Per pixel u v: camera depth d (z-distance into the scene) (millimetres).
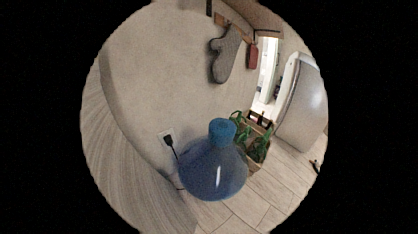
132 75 149
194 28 175
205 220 252
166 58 189
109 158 56
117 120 163
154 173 221
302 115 424
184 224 119
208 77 326
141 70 161
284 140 679
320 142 450
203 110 405
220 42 219
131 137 219
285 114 583
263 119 676
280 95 692
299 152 503
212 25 195
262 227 137
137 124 221
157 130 287
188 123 380
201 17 155
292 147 585
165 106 268
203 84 329
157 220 62
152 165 341
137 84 172
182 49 202
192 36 191
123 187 54
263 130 525
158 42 146
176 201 230
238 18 215
